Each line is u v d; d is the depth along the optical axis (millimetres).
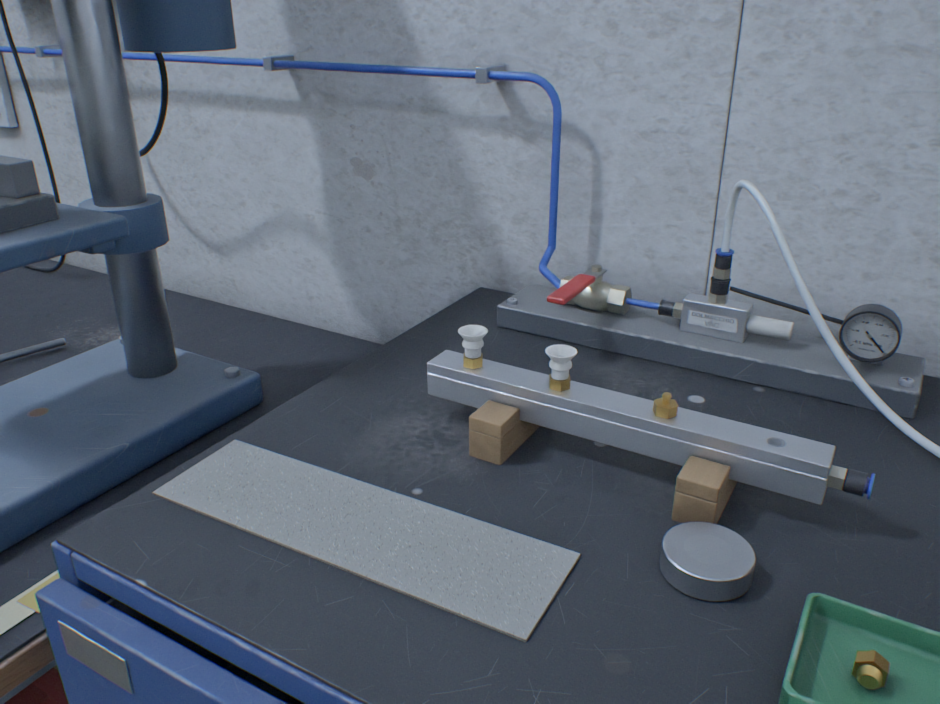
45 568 560
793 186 632
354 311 933
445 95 764
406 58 772
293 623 375
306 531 436
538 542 427
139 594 401
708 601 388
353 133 838
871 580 402
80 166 1103
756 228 659
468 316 732
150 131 1002
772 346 617
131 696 409
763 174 641
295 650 360
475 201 791
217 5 696
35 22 1039
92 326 969
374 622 375
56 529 601
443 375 533
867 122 589
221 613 381
